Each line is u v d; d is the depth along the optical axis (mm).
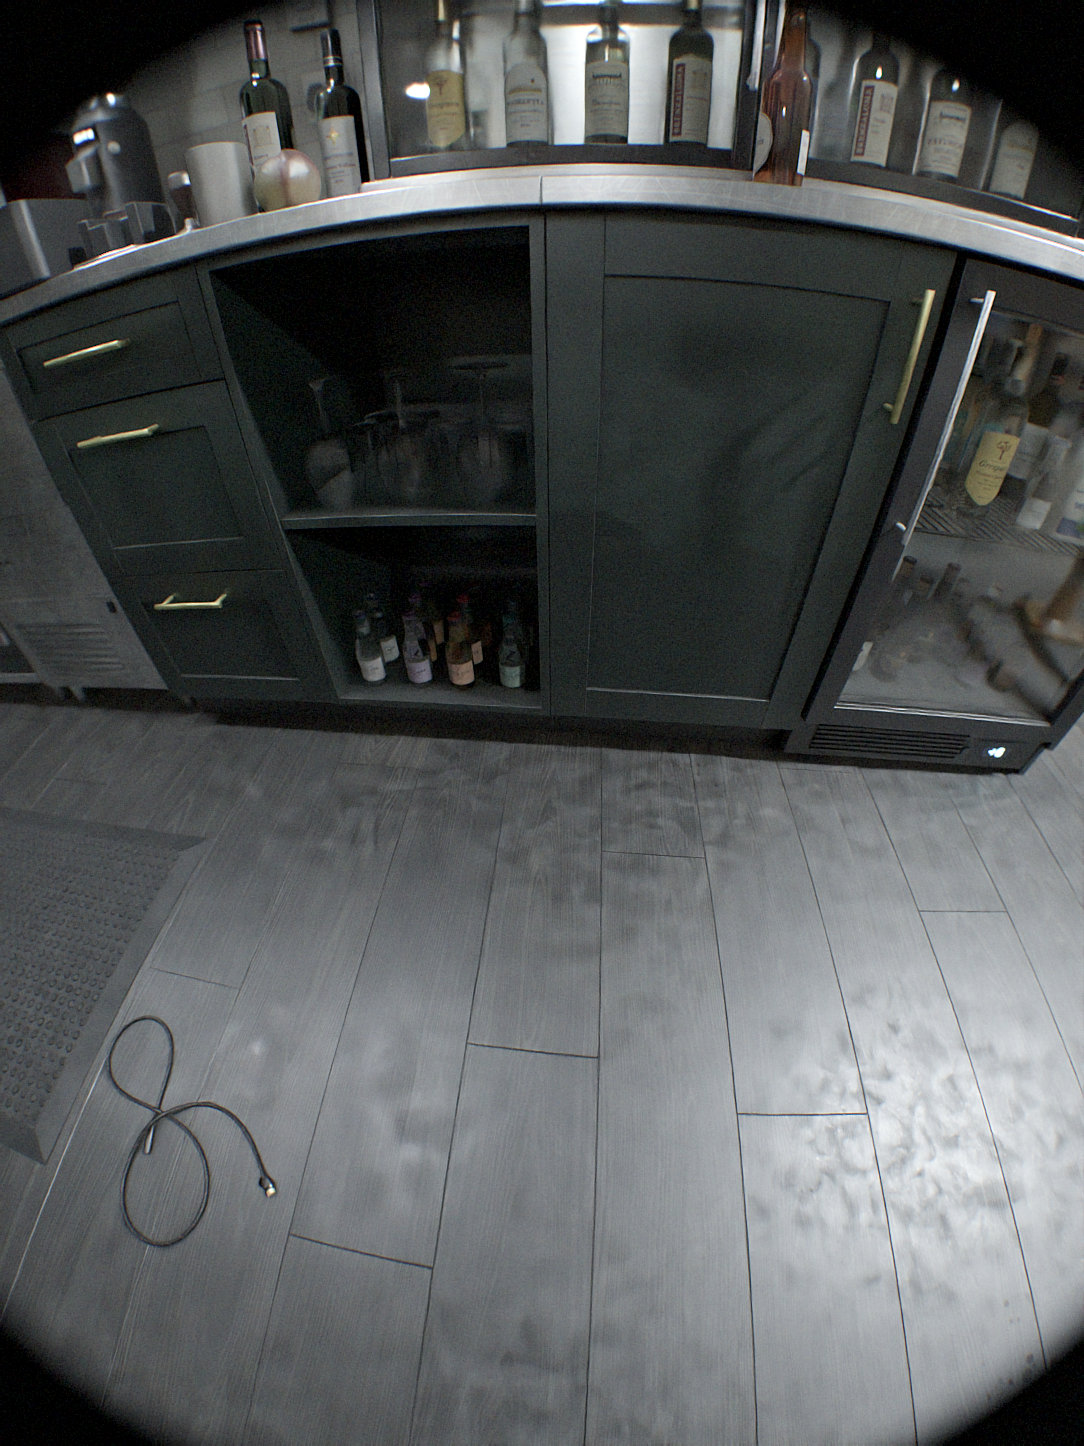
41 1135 563
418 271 941
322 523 801
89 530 822
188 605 887
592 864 914
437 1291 491
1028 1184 512
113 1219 509
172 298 556
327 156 598
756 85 468
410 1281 497
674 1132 615
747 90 495
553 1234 536
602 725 1129
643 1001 742
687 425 649
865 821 961
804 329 544
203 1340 429
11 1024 668
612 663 947
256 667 1043
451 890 881
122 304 557
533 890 879
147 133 651
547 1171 587
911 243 448
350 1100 645
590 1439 383
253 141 519
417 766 1089
